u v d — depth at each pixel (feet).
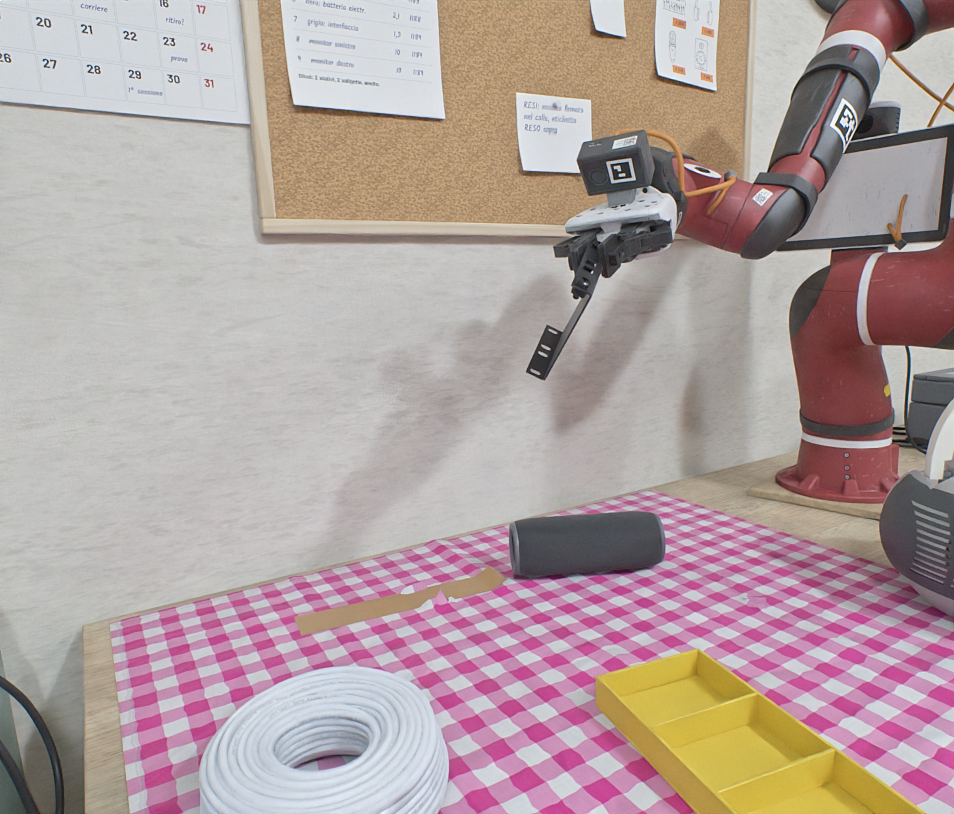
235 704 1.965
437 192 2.995
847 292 3.119
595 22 3.261
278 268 2.723
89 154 2.325
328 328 2.872
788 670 2.041
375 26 2.733
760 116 4.070
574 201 3.394
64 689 2.544
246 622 2.467
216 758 1.479
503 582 2.722
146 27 2.343
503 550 3.080
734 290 4.185
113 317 2.441
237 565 2.821
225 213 2.586
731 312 4.201
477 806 1.532
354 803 1.324
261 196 2.591
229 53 2.492
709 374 4.181
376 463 3.087
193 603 2.636
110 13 2.283
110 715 1.934
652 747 1.636
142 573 2.628
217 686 2.060
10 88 2.173
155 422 2.570
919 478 2.367
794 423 4.729
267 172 2.588
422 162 2.936
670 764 1.569
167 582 2.682
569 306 3.528
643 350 3.854
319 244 2.795
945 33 4.966
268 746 1.512
